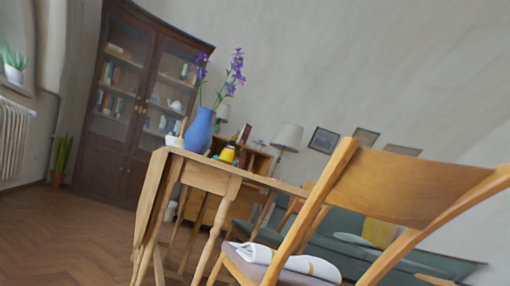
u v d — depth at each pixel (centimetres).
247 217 333.9
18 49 215.2
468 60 349.9
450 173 70.4
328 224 374.8
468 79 355.9
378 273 83.9
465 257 346.4
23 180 265.0
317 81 332.7
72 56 297.4
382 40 330.2
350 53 328.8
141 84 279.3
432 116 363.6
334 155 67.1
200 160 97.7
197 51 275.1
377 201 70.1
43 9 221.5
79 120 318.0
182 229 319.8
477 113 369.2
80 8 287.6
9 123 179.6
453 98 360.2
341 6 315.2
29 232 170.7
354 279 322.9
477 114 369.6
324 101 340.9
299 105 339.0
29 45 220.3
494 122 375.0
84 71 302.6
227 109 304.4
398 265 321.7
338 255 310.0
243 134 307.6
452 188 72.6
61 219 214.1
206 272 156.9
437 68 347.5
